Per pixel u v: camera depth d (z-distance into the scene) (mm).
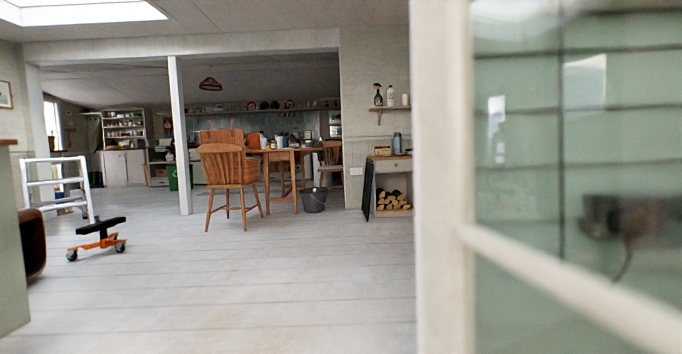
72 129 5304
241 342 922
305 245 1793
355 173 2681
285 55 3107
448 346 405
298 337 934
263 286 1287
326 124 5586
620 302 192
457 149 374
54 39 2623
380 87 2655
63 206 2280
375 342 895
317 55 3310
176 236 2101
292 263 1526
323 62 4183
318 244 1801
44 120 2814
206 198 3694
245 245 1841
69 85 4595
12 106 2606
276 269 1461
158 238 2071
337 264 1489
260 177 5091
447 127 377
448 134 376
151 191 4582
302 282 1310
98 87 4706
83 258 1735
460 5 357
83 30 2460
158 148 5034
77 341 962
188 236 2088
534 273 256
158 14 2295
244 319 1045
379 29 2616
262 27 2559
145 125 5359
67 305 1197
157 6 2095
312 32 2616
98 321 1073
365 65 2642
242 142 2151
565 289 226
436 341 441
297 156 2912
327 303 1127
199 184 5242
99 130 5506
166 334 979
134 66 3714
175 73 2673
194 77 4497
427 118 432
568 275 232
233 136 2137
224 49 2635
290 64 4201
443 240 403
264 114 5577
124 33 2558
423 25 429
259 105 5464
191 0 2046
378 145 2687
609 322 195
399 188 2686
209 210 2187
